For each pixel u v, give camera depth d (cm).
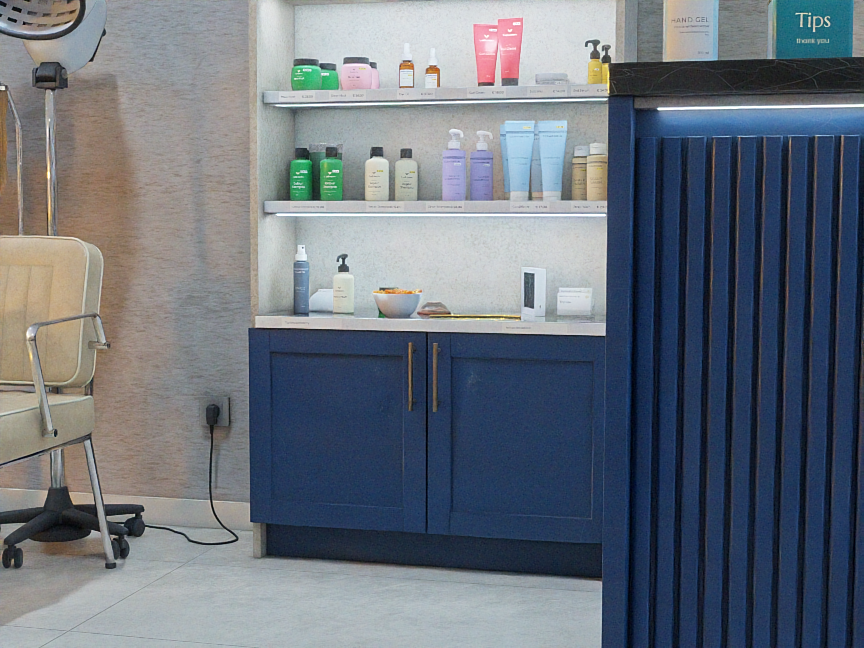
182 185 381.0
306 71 345.1
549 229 353.2
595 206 325.8
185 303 383.5
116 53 382.9
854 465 169.4
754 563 172.3
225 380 382.3
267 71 347.6
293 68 346.7
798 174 167.1
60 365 322.2
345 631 289.3
